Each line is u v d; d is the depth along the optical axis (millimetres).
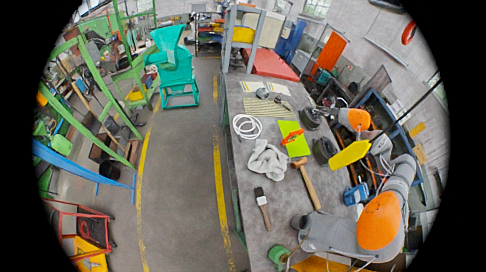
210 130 1668
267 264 327
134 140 1302
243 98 807
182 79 1477
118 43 2044
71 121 239
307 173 599
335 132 2209
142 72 2272
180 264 709
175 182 1221
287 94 951
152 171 1211
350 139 1771
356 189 477
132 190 990
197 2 4012
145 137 1412
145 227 834
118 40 1965
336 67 2049
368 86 1086
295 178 574
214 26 2841
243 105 776
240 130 664
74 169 329
